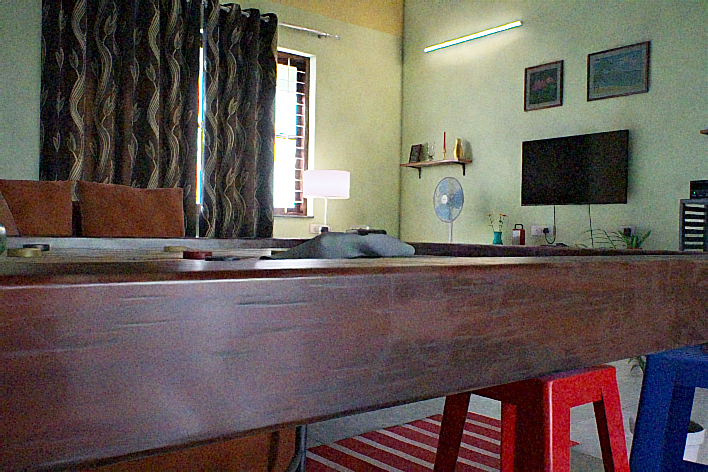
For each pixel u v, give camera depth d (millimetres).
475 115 6151
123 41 4951
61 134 4774
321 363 240
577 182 5222
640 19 4904
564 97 5404
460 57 6308
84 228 3125
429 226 6603
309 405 237
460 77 6305
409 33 6873
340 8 6417
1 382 174
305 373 235
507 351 308
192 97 5299
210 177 5414
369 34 6655
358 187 6593
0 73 4555
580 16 5299
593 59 5195
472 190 6166
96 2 4889
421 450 2007
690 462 1408
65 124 4758
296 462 1140
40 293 179
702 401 2696
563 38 5420
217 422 214
